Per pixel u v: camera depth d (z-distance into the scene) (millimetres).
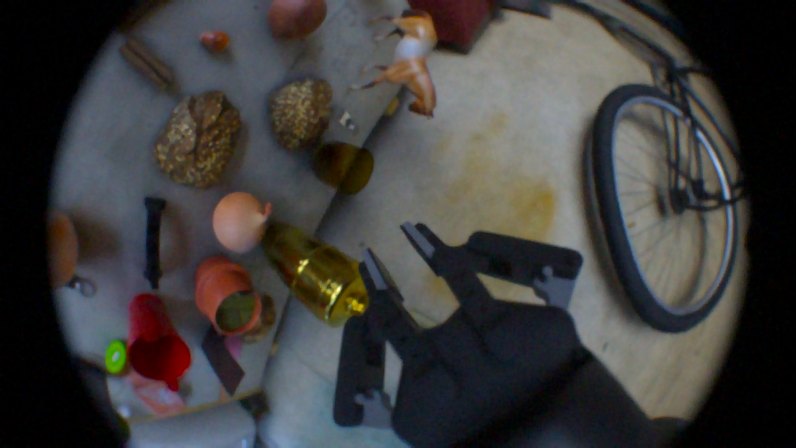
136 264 117
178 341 155
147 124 87
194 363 221
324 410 484
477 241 103
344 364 87
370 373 89
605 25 322
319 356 519
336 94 309
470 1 355
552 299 73
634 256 238
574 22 399
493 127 474
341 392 76
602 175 283
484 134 479
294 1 106
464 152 488
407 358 74
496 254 95
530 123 442
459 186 479
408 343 79
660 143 263
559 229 388
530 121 443
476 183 468
